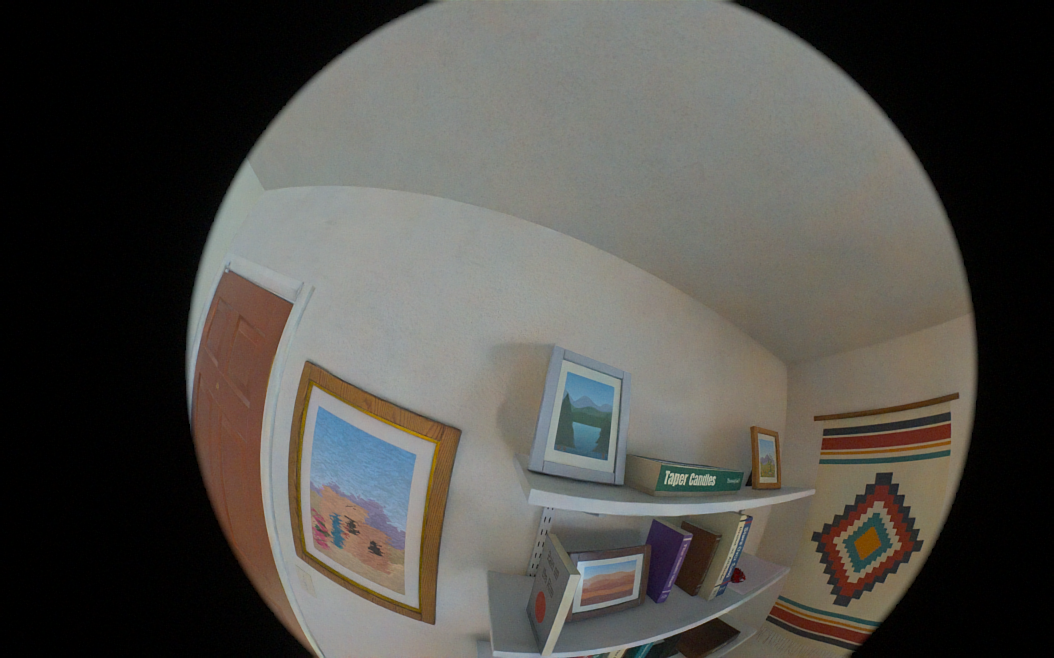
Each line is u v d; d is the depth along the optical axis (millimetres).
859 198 157
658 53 118
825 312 496
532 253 558
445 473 387
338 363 357
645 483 334
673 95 189
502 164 395
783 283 494
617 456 364
